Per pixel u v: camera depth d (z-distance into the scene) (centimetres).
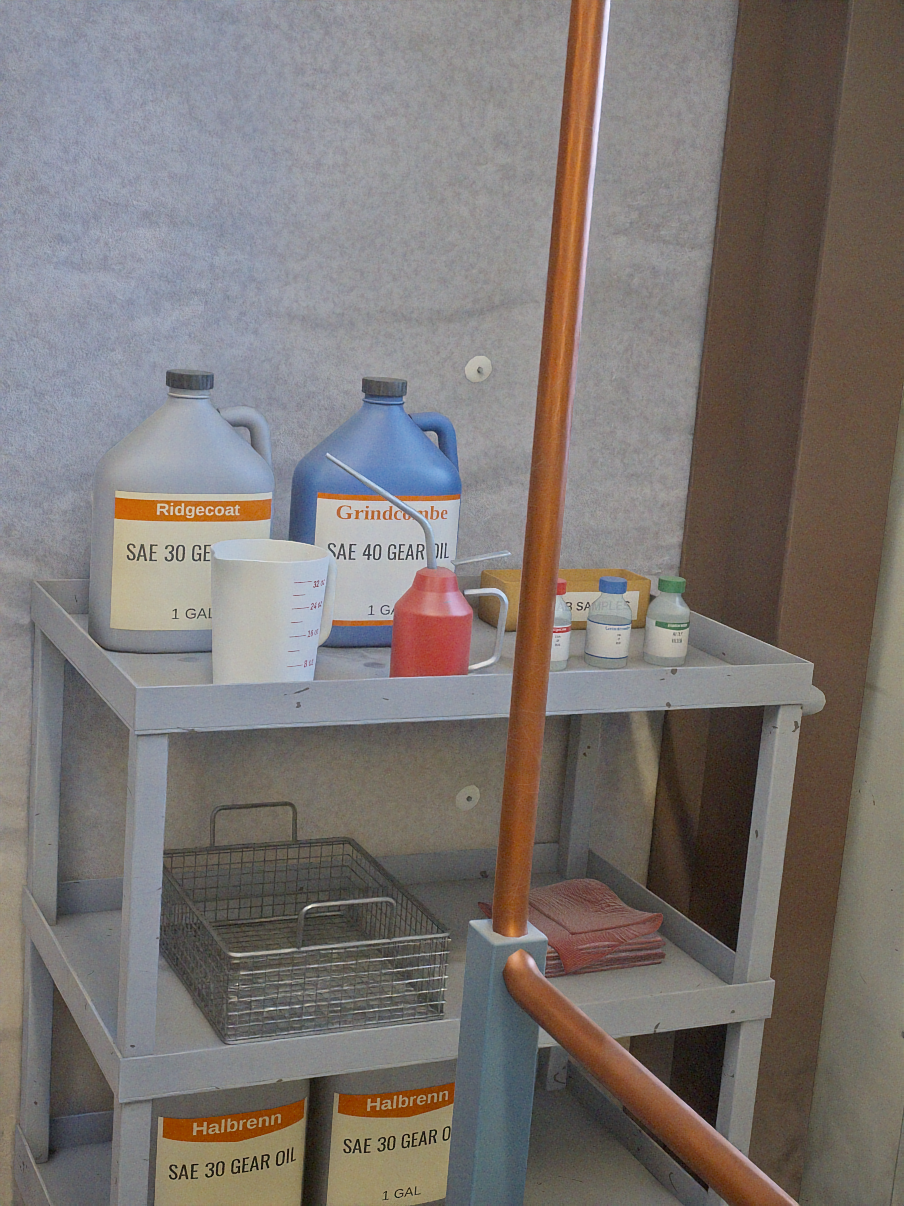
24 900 211.2
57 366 203.0
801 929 232.8
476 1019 88.8
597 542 236.2
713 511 240.8
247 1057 176.9
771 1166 239.6
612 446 233.9
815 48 223.5
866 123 210.2
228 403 212.0
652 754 247.1
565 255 81.4
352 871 229.1
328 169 211.3
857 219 212.6
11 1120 221.1
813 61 224.0
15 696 209.5
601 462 233.7
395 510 199.5
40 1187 205.7
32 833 208.4
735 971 202.8
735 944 242.9
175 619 192.0
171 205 204.2
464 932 218.9
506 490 229.4
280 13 205.1
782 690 193.3
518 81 218.2
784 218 230.0
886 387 219.5
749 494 238.2
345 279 215.0
